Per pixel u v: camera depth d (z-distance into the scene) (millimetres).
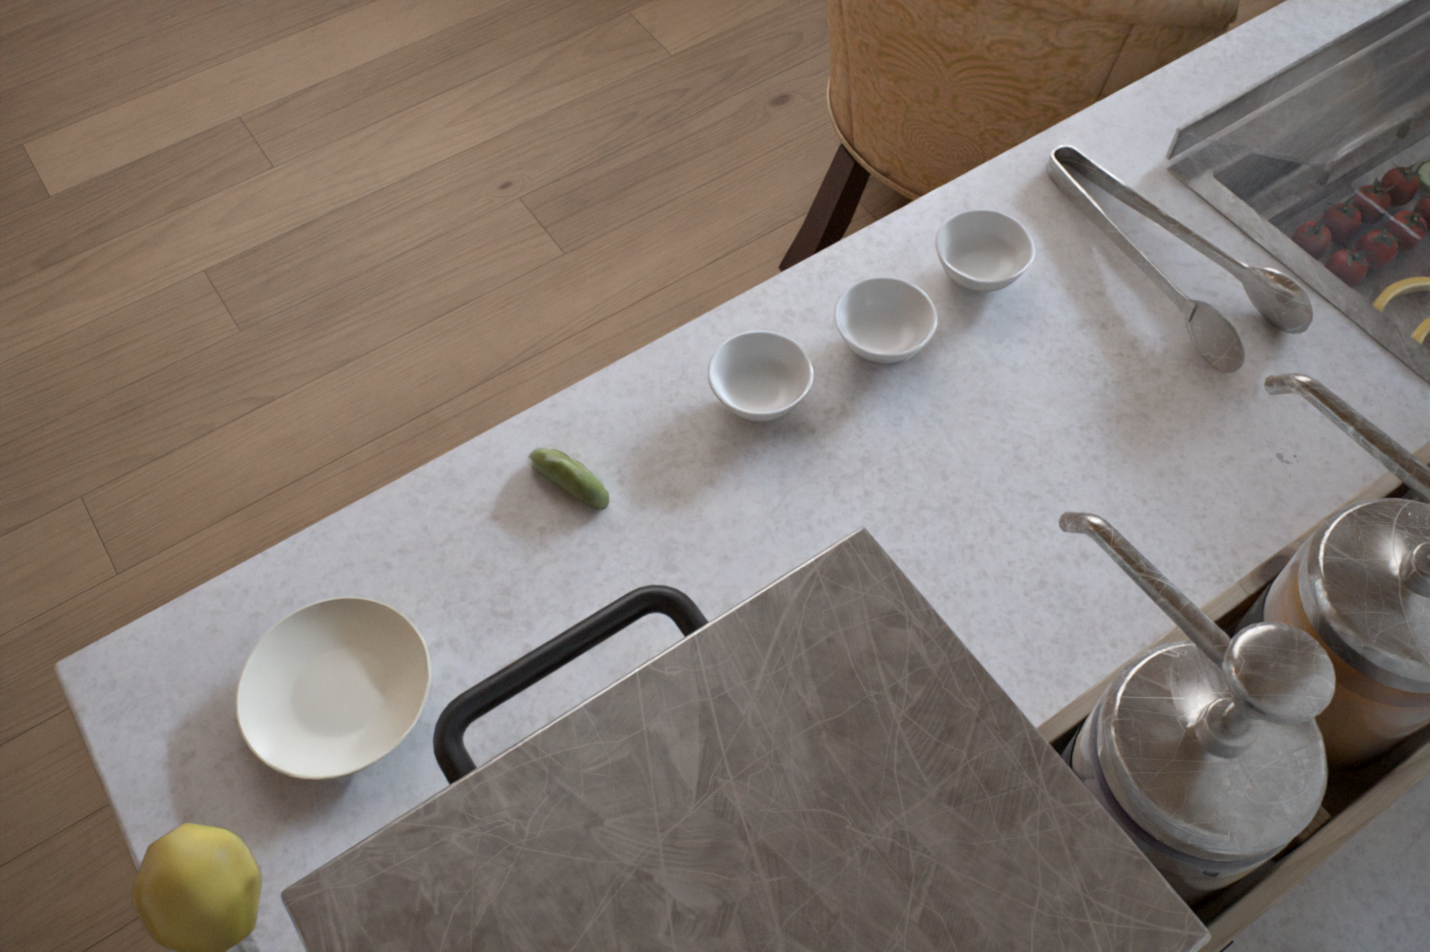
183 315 2071
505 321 2060
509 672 413
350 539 811
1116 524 814
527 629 776
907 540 808
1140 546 805
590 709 377
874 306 897
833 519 817
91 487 1892
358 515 821
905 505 823
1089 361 885
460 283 2105
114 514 1866
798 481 833
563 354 2023
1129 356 887
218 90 2366
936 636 389
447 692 754
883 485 831
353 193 2219
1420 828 706
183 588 1799
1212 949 615
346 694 748
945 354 889
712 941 341
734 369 868
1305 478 832
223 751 735
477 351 2027
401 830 358
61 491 1889
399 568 800
